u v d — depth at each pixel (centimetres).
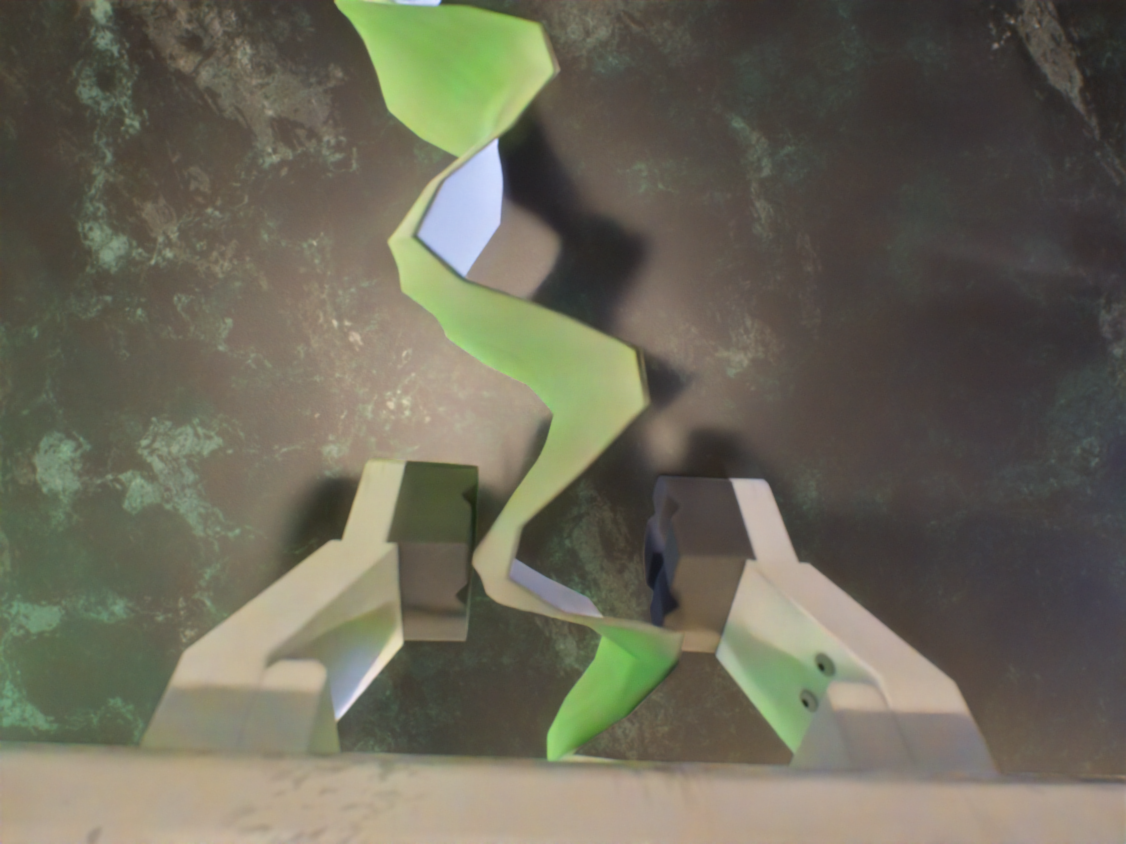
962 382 19.3
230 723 6.5
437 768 5.6
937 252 19.2
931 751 6.9
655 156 19.4
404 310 19.8
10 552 20.3
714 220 19.4
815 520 19.5
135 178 20.0
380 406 19.8
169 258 20.0
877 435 19.4
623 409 6.6
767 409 19.5
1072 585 19.3
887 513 19.4
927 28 19.1
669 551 9.4
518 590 7.1
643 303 19.5
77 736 20.3
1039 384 19.2
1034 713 19.4
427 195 6.7
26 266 20.1
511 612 19.8
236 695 6.7
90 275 20.1
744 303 19.4
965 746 6.9
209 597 20.1
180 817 5.1
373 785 5.5
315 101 19.7
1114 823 5.7
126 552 20.2
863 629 8.0
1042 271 19.1
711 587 9.2
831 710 7.2
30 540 20.3
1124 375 19.1
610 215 19.5
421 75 11.3
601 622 8.0
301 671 7.0
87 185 20.0
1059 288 19.1
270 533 20.0
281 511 20.0
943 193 19.2
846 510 19.4
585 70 19.5
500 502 19.8
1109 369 19.1
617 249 19.5
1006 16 19.0
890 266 19.3
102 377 20.1
